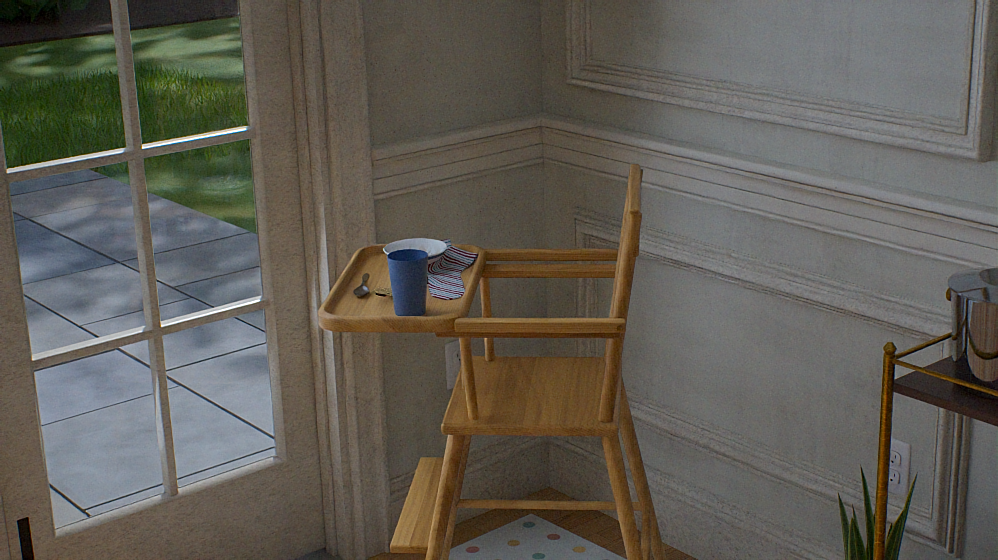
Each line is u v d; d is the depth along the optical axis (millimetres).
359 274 2968
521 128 3424
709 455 3305
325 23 3064
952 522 2818
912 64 2684
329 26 3066
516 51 3417
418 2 3212
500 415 2803
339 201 3181
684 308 3281
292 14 3080
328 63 3090
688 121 3148
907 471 2892
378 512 3442
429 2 3231
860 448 2977
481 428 2766
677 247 3232
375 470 3408
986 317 2160
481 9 3326
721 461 3297
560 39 3404
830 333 2972
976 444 2757
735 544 3294
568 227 3528
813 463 3084
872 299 2846
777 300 3063
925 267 2759
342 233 3202
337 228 3198
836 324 2955
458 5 3283
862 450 2974
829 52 2822
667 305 3322
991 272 2232
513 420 2779
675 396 3367
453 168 3362
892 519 2911
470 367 2740
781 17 2893
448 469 2799
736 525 3270
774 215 3004
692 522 3388
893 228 2784
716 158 3051
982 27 2528
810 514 3122
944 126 2644
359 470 3375
